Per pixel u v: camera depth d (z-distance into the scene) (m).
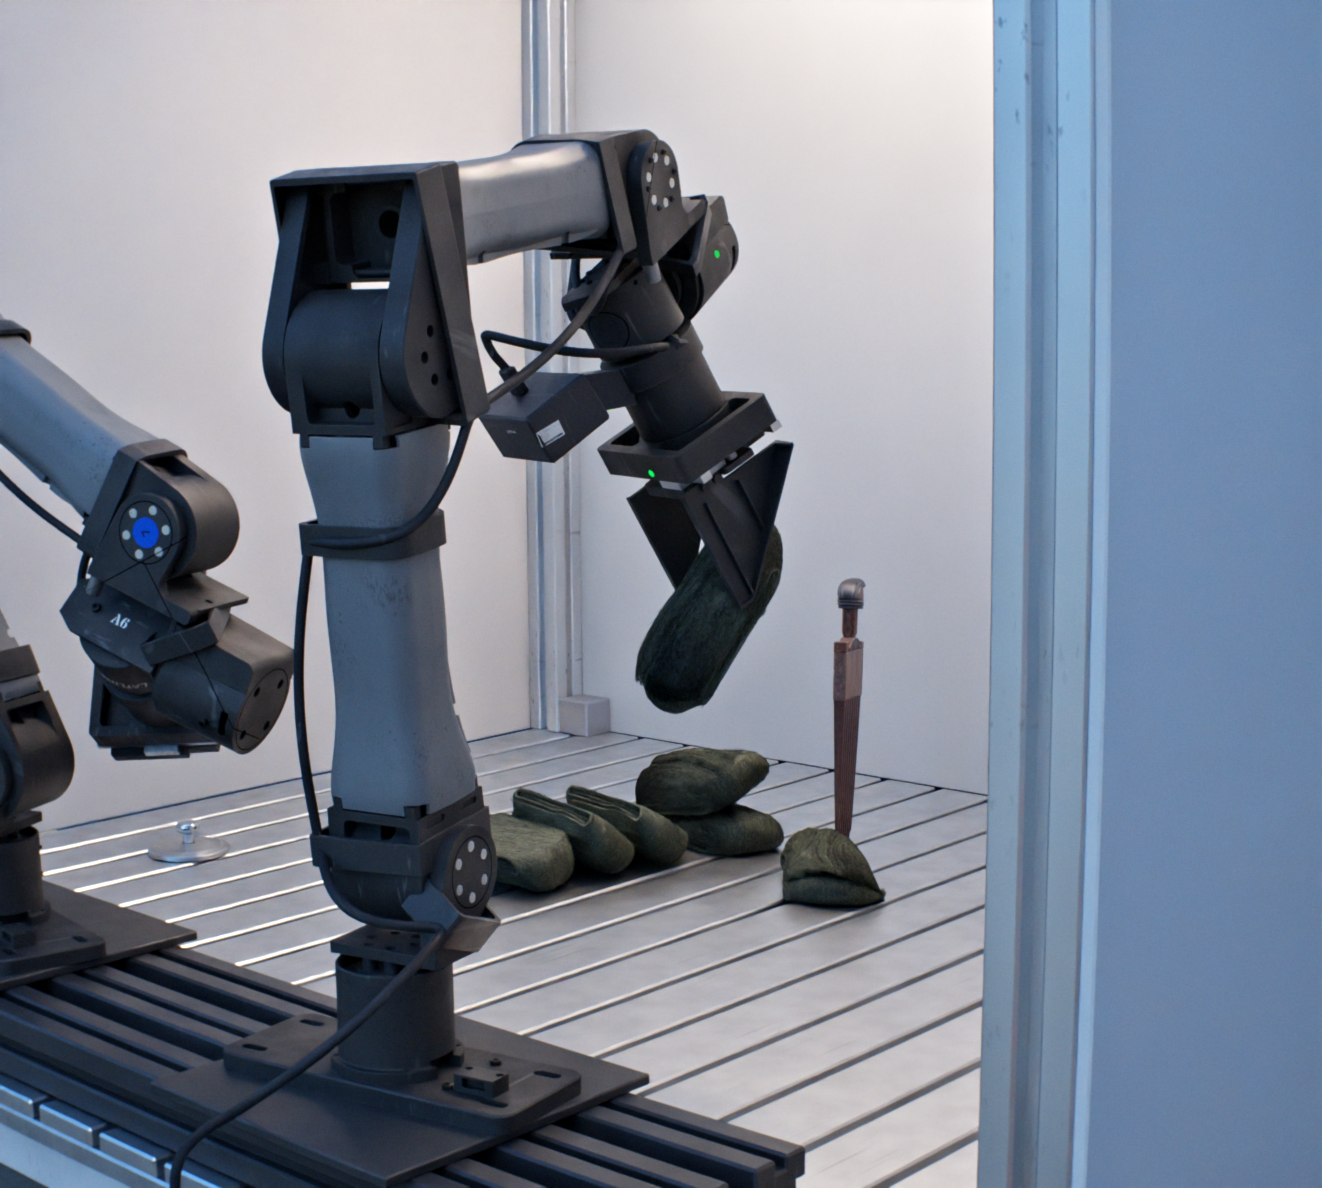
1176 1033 0.781
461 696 2.201
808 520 2.056
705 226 1.292
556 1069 1.110
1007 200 0.719
